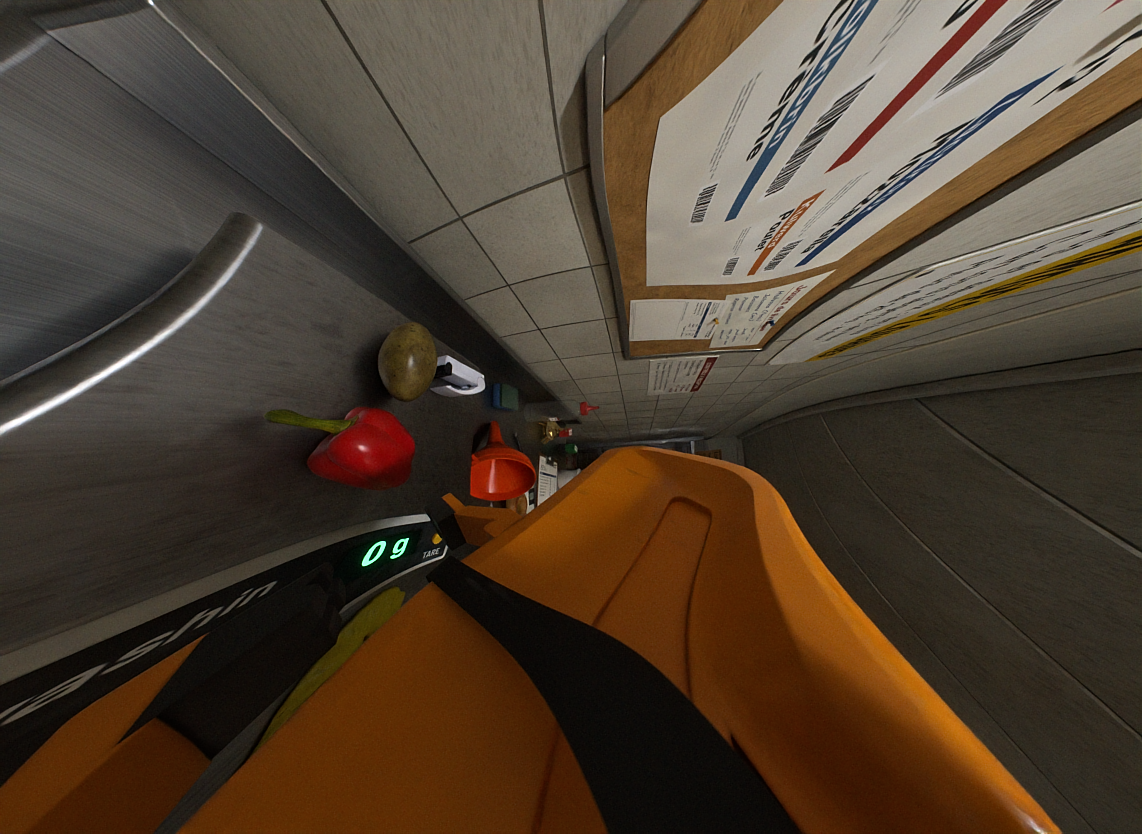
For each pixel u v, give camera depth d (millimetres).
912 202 265
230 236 160
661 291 383
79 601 131
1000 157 255
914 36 188
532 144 194
